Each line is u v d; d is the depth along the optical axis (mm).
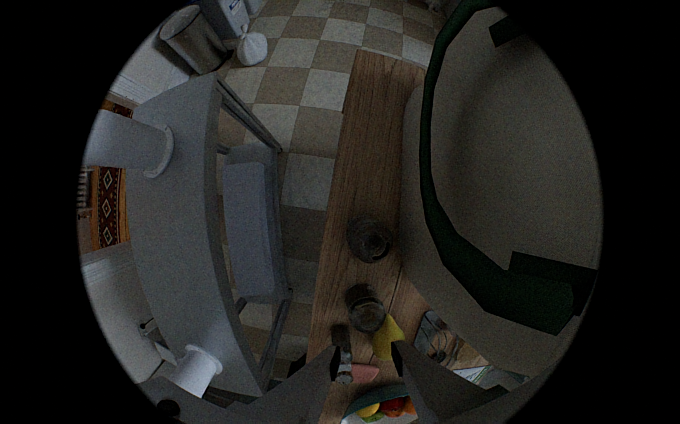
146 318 750
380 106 293
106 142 112
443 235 109
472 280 78
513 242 103
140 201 274
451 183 194
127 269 644
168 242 293
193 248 301
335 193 305
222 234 1020
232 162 838
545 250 75
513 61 65
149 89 550
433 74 109
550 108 55
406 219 286
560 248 63
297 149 1004
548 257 72
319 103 980
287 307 906
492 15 56
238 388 353
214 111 298
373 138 299
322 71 952
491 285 65
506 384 1173
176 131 268
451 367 394
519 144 91
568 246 57
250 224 785
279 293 936
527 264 67
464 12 51
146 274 294
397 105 295
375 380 368
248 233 788
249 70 903
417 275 229
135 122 168
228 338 329
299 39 899
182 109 263
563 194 62
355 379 329
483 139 127
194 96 262
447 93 173
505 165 109
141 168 223
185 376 225
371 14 897
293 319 1121
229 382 348
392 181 310
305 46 913
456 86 145
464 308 134
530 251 87
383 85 288
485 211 135
